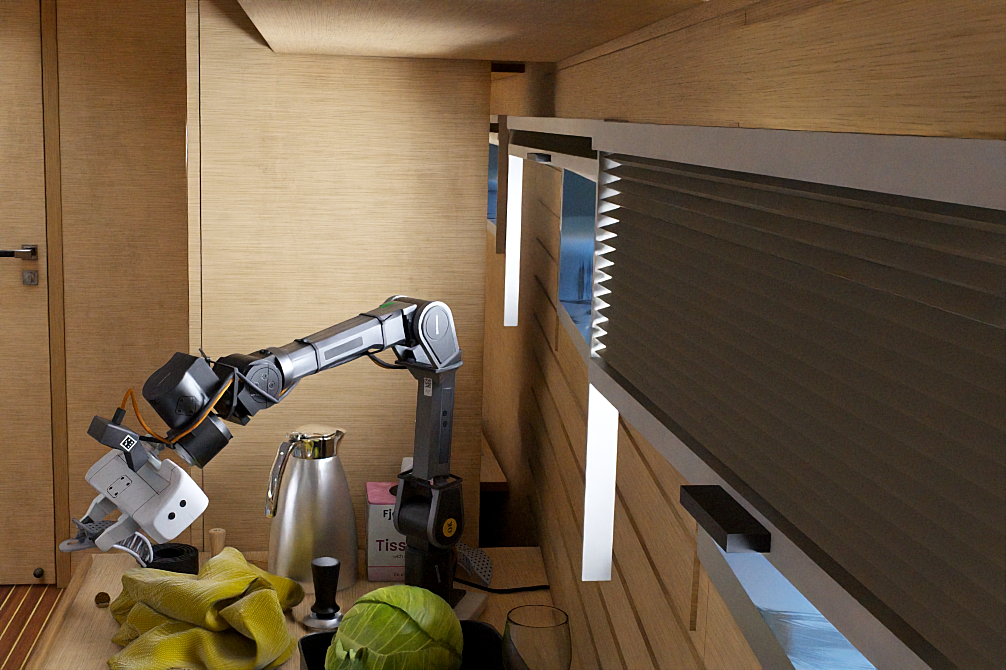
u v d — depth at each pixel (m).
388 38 1.522
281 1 1.033
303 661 1.574
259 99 2.026
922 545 0.427
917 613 0.421
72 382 4.133
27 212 4.051
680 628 0.967
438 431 1.816
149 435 1.620
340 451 2.134
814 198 0.526
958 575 0.400
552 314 2.069
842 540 0.489
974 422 0.396
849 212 0.487
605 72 1.483
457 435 2.155
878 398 0.441
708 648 0.890
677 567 0.981
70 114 4.000
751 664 0.772
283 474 1.922
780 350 0.563
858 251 0.461
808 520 0.515
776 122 0.732
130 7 3.972
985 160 0.360
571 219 1.954
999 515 0.371
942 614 0.398
